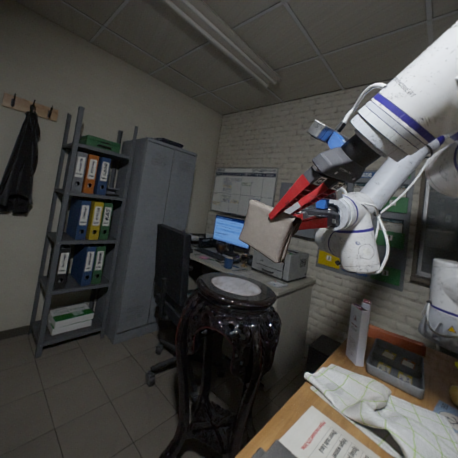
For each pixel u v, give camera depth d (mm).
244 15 1580
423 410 496
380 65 1869
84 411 1367
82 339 1991
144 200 2064
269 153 2788
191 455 1218
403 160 800
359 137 360
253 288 1200
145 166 2048
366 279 1945
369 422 418
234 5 1512
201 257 2362
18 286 1899
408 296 1761
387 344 719
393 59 1782
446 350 1431
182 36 1878
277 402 1638
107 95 2279
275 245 477
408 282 1773
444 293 826
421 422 463
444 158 382
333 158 374
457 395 521
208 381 1344
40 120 1923
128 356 1871
